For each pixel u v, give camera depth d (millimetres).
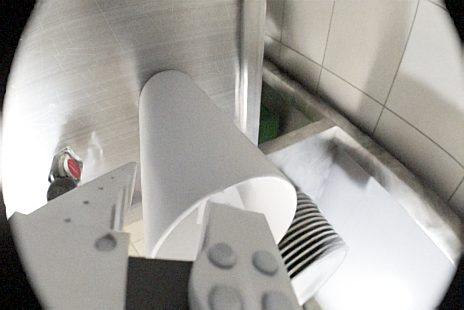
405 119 306
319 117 427
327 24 393
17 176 154
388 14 284
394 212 363
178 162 90
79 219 52
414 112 290
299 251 334
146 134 123
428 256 312
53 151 163
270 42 578
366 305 482
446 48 224
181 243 131
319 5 396
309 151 393
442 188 273
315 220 370
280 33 529
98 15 133
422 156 293
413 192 283
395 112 318
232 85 216
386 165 319
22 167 153
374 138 369
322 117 419
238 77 214
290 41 503
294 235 332
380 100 337
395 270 384
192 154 90
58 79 140
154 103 137
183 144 97
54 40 126
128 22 145
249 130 244
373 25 311
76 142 169
